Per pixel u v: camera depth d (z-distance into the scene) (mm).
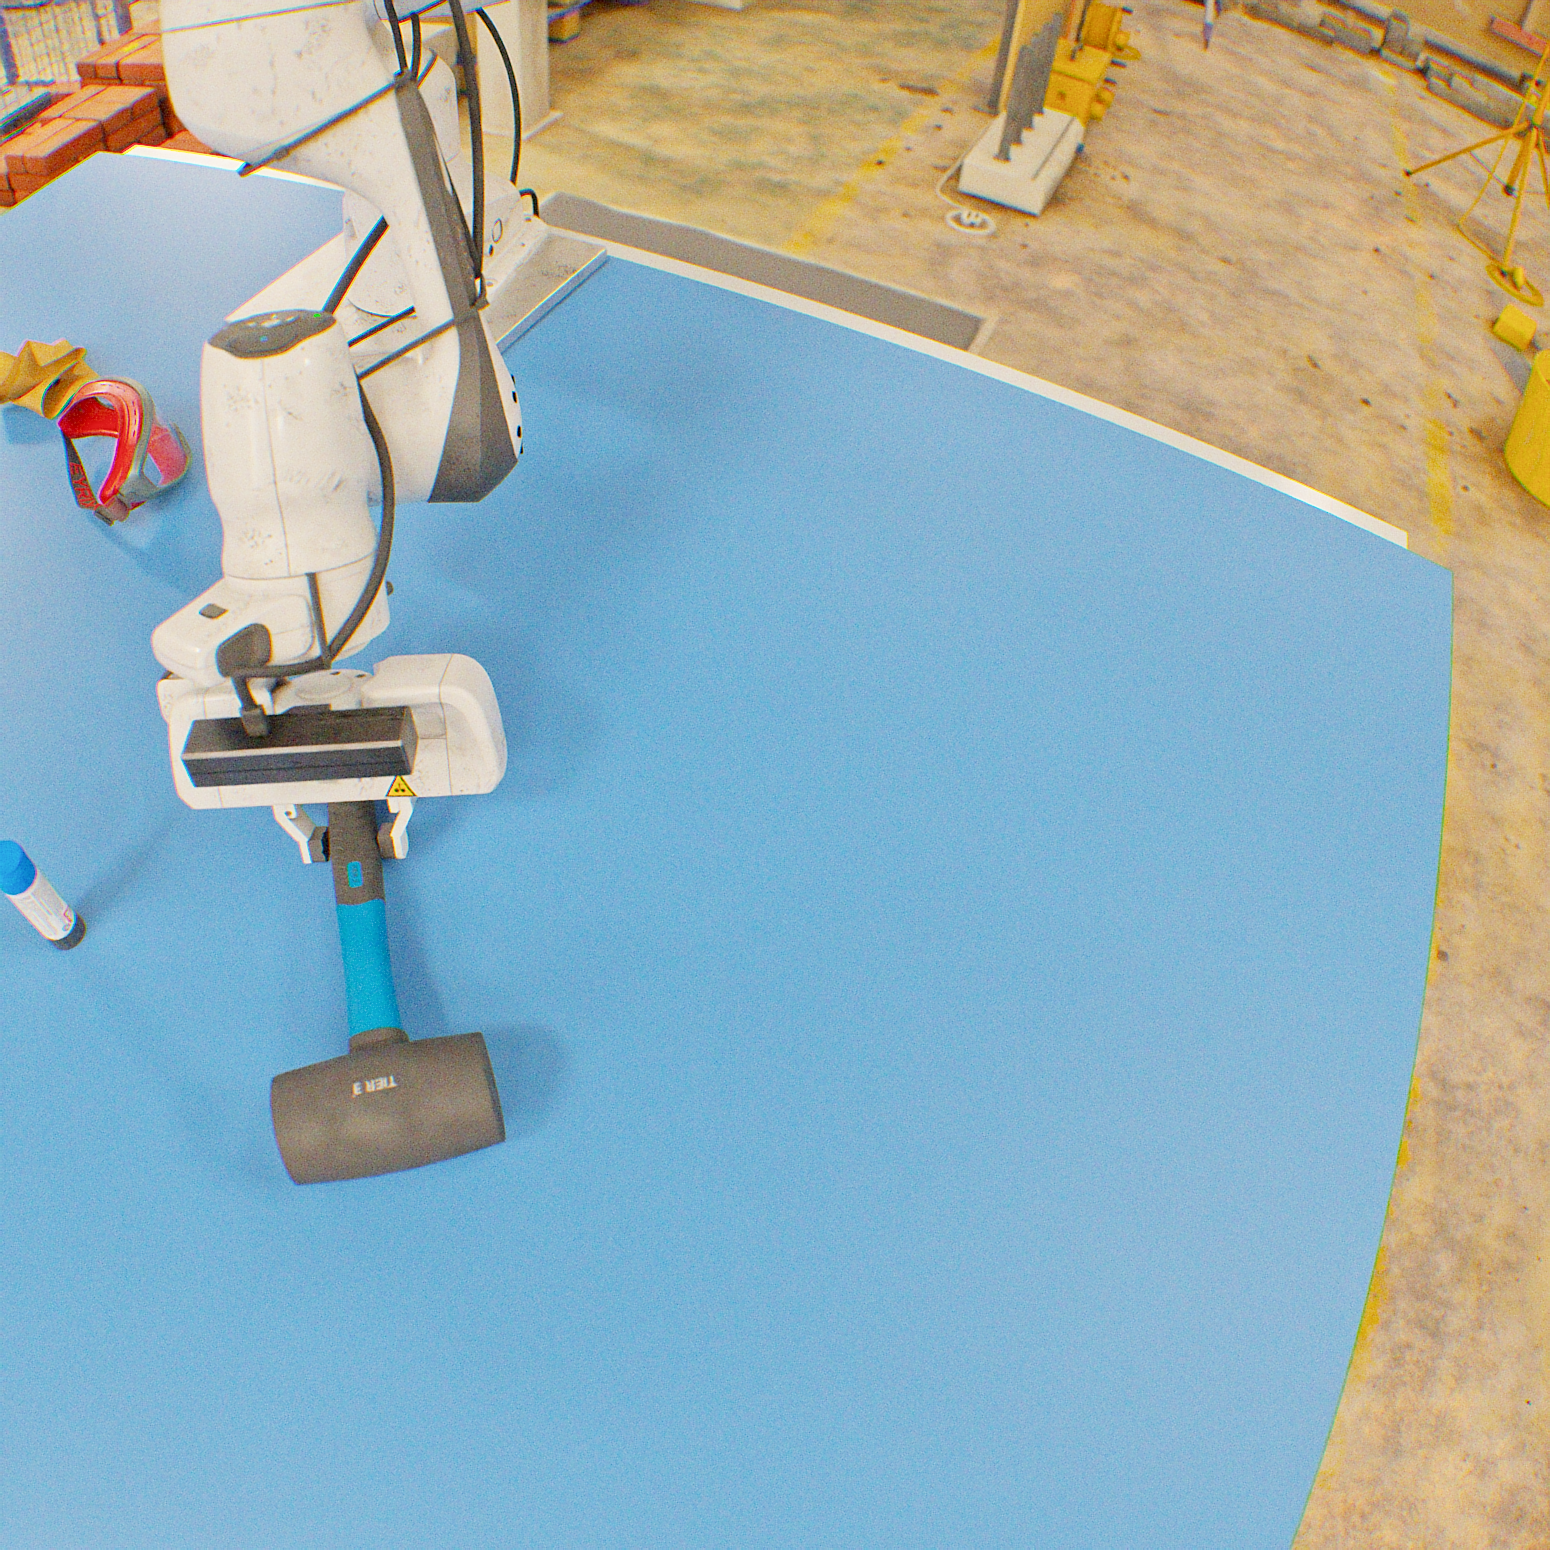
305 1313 539
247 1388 511
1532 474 2450
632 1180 598
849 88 3407
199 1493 474
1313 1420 533
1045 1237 594
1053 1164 618
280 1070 615
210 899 672
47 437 912
